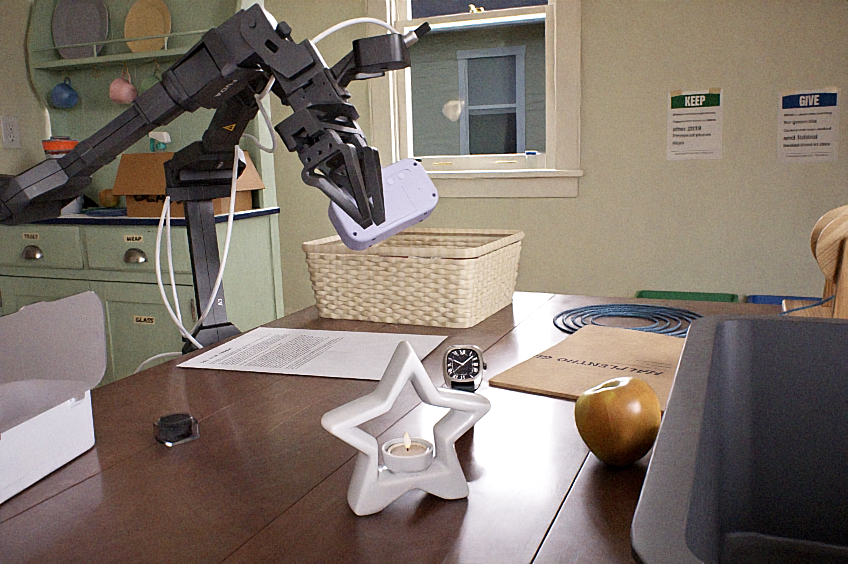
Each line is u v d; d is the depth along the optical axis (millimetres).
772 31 2976
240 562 496
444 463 571
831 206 3001
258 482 616
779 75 2993
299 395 831
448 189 3608
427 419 745
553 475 611
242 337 1093
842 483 471
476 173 3495
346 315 1190
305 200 3952
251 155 2550
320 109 685
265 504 577
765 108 3032
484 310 1149
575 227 3418
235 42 713
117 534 538
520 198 3495
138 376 923
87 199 2832
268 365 945
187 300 2272
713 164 3145
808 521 481
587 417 613
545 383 831
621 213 3327
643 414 602
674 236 3256
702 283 3244
